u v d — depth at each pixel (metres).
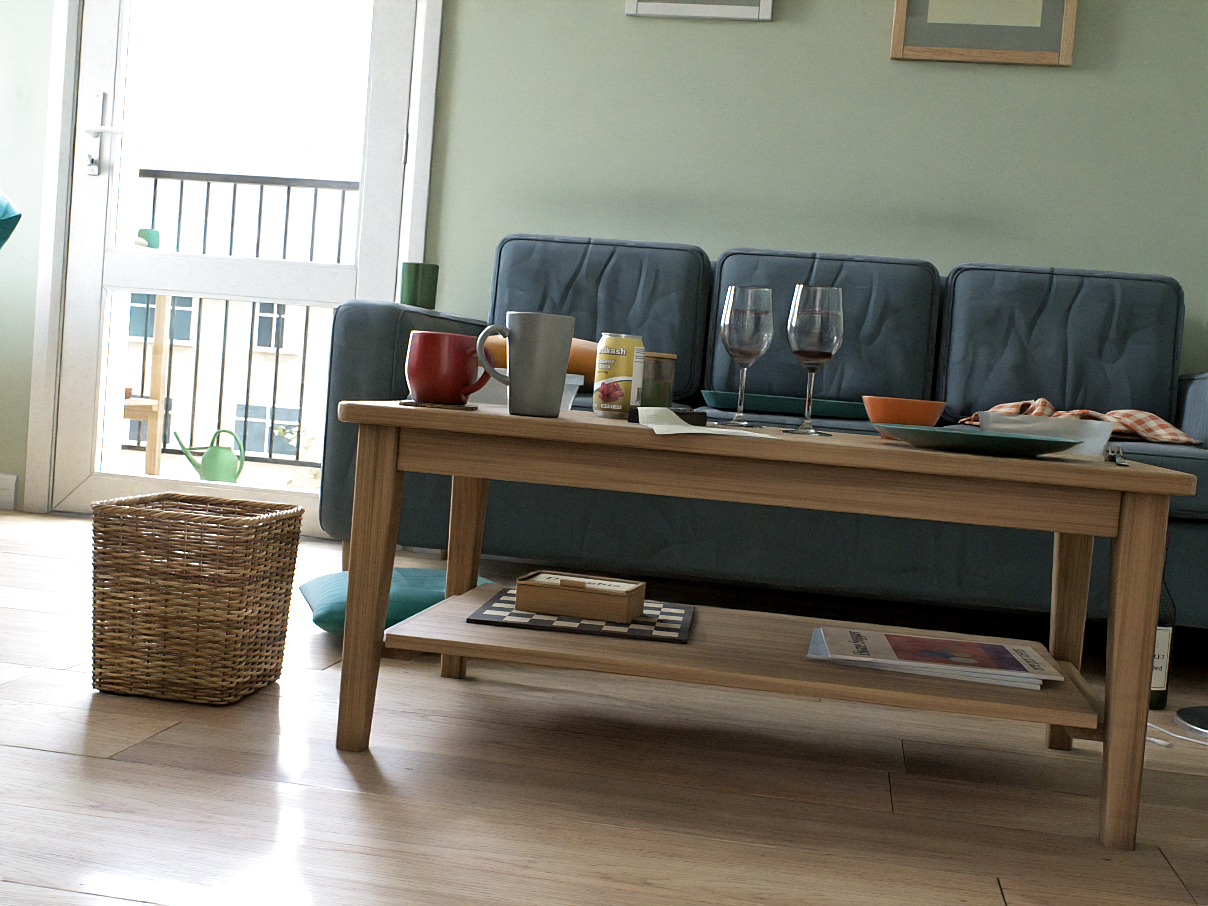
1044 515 1.637
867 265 3.209
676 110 3.556
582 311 3.289
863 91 3.478
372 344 2.792
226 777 1.630
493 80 3.631
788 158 3.514
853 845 1.566
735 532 2.706
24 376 3.877
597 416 1.975
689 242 3.561
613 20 3.575
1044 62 3.381
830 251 3.504
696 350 3.266
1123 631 1.619
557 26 3.599
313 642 2.430
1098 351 3.100
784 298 3.210
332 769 1.694
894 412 1.987
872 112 3.476
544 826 1.546
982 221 3.441
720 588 3.477
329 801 1.573
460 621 1.894
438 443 1.755
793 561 2.689
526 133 3.621
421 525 2.809
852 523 2.668
